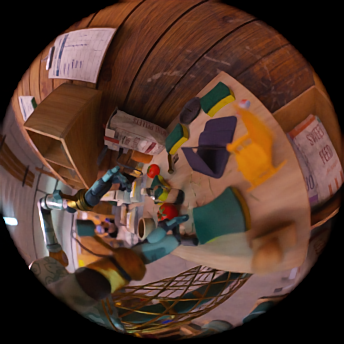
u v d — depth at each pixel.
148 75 0.270
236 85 0.180
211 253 0.142
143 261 0.119
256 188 0.121
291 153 0.080
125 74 0.255
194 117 0.298
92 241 3.833
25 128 0.083
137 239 1.477
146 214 0.429
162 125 0.487
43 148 0.231
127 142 0.397
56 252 0.143
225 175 0.176
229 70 0.224
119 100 0.351
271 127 0.110
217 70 0.236
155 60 0.220
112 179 0.238
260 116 0.129
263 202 0.105
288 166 0.083
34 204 1.180
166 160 0.398
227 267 0.104
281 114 0.287
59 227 2.749
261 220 0.099
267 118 0.117
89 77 0.207
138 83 0.295
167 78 0.283
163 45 0.171
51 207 0.193
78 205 0.194
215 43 0.145
